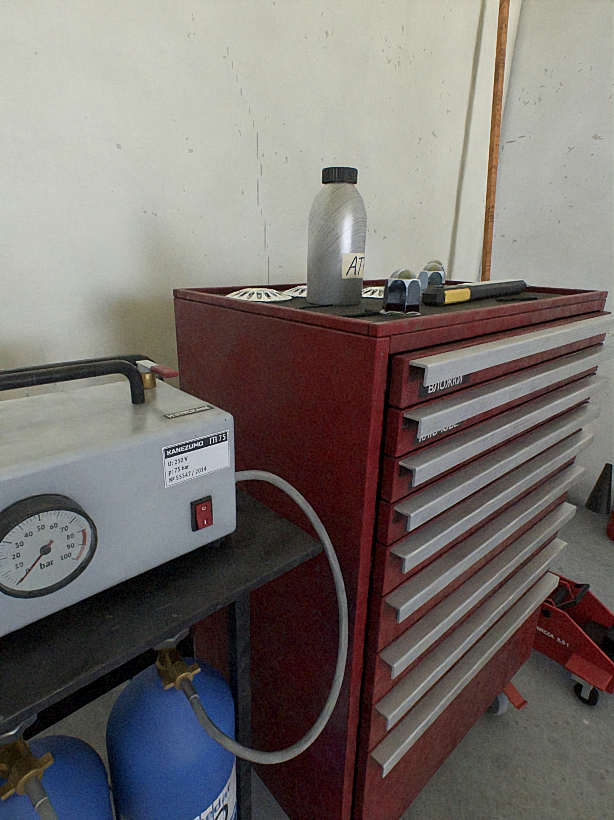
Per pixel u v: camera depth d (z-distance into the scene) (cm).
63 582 36.5
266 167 139.0
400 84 165.9
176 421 43.7
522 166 209.7
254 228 141.7
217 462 46.3
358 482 54.9
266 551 49.9
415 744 80.1
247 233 140.5
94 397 49.7
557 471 93.5
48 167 103.6
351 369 52.0
